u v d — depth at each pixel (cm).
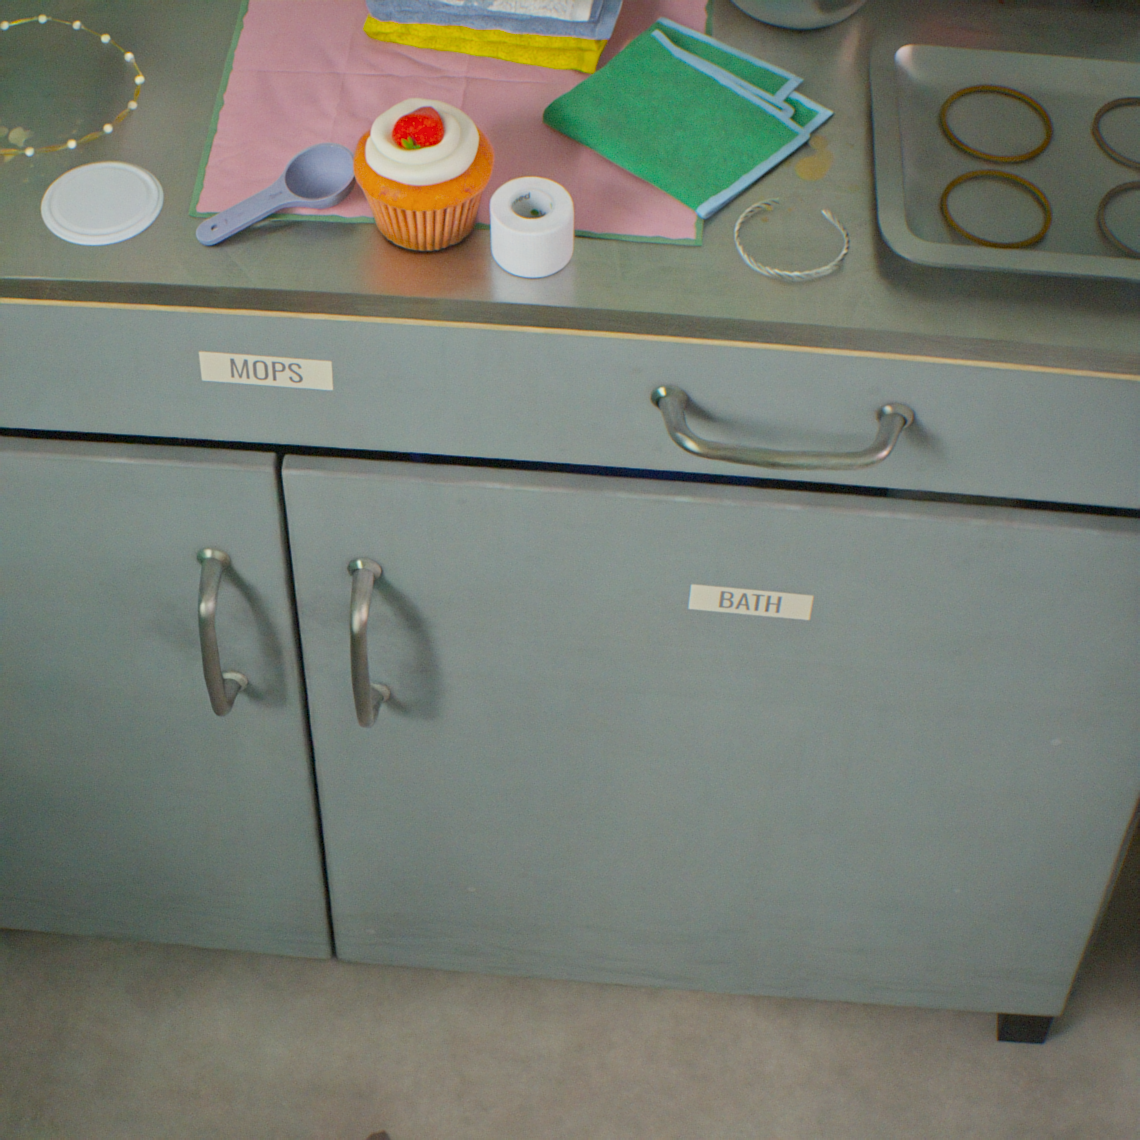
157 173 144.7
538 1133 199.3
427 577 159.7
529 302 135.8
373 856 186.6
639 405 144.1
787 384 140.6
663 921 187.3
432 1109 201.6
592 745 171.1
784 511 149.0
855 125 142.1
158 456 155.5
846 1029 201.7
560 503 152.0
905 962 186.6
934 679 159.1
